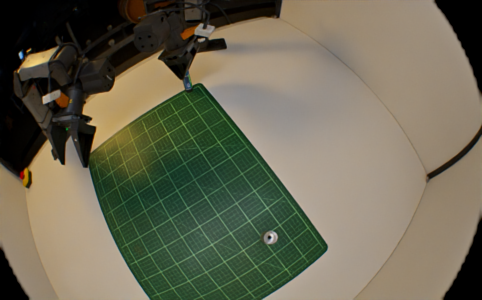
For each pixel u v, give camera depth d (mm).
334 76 600
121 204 422
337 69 619
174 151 479
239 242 397
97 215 407
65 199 414
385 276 290
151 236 396
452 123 237
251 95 550
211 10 2317
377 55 461
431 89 295
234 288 353
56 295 222
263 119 518
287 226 410
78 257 346
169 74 590
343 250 382
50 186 425
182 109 527
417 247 252
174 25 327
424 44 215
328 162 472
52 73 187
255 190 443
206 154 476
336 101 553
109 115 531
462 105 142
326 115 529
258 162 469
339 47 605
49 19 1777
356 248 380
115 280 338
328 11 510
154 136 495
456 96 166
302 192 443
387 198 428
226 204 430
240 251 389
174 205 427
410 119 463
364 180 452
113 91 573
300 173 461
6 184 210
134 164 464
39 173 441
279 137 498
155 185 444
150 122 512
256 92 555
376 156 480
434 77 252
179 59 397
